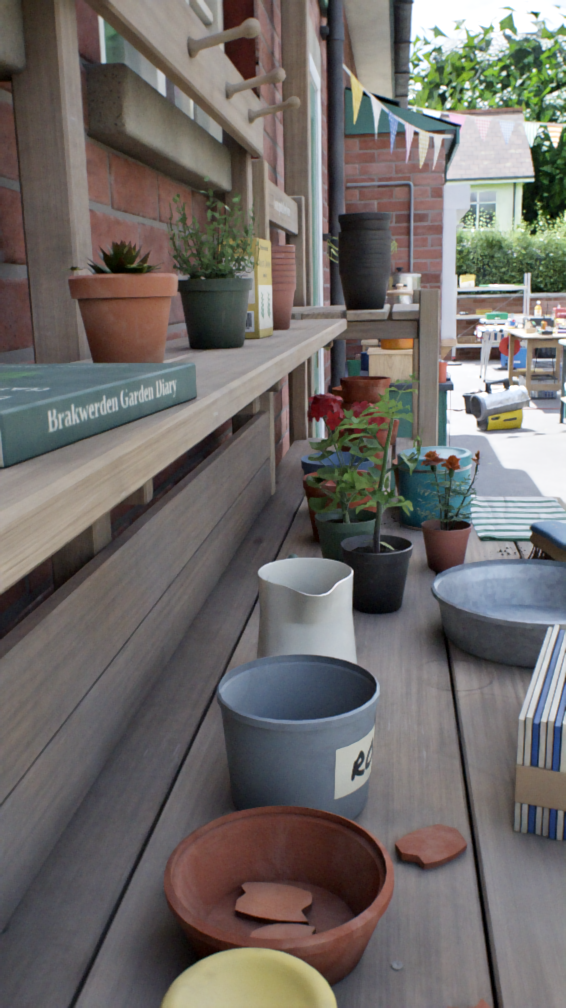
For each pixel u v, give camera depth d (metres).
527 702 0.677
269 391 1.704
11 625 0.816
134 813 0.708
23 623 0.638
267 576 0.882
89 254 0.788
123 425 0.372
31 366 0.458
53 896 0.612
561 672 0.723
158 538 0.946
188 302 0.857
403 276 5.364
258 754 0.664
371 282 1.862
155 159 1.202
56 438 0.314
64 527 0.263
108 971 0.543
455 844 0.647
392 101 5.632
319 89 3.760
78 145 0.759
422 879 0.620
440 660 0.984
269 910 0.573
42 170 0.743
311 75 3.470
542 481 5.972
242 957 0.440
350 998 0.518
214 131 2.244
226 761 0.783
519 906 0.591
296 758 0.655
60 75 0.724
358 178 5.786
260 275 1.027
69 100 0.738
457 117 9.012
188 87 1.083
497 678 0.935
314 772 0.660
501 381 8.114
